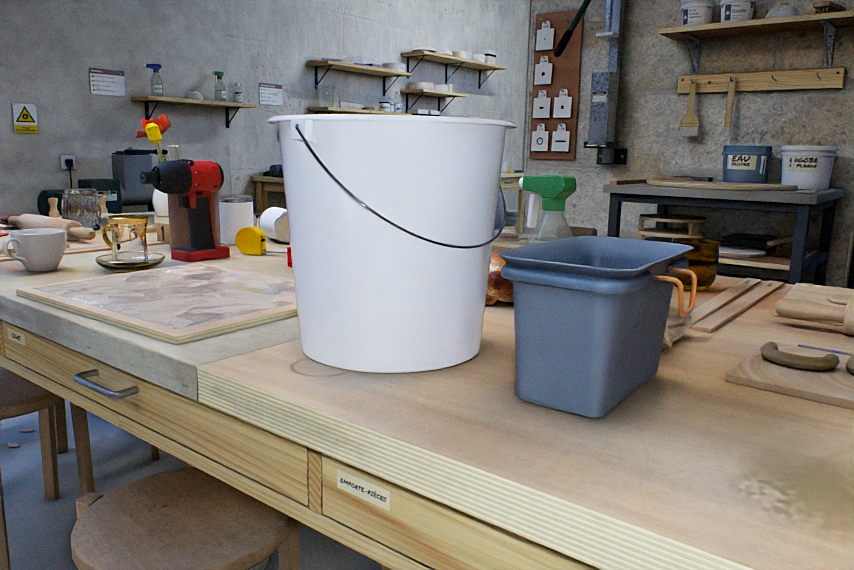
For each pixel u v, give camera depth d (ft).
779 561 1.303
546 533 1.560
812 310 3.027
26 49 12.188
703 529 1.409
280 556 3.917
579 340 1.917
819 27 8.138
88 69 13.070
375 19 18.922
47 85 12.538
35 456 7.305
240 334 2.791
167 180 4.302
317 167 2.227
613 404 2.009
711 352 2.676
